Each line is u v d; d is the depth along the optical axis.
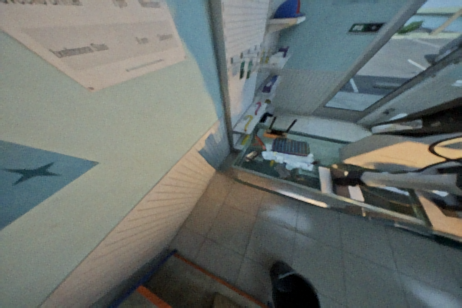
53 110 0.224
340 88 1.809
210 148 1.037
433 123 0.228
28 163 0.223
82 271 0.418
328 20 1.214
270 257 1.023
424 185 0.321
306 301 0.775
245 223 1.198
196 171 0.969
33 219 0.259
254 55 0.939
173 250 1.047
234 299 0.823
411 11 1.051
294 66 1.692
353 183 0.479
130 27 0.270
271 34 1.112
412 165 0.516
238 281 0.937
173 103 0.471
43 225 0.278
